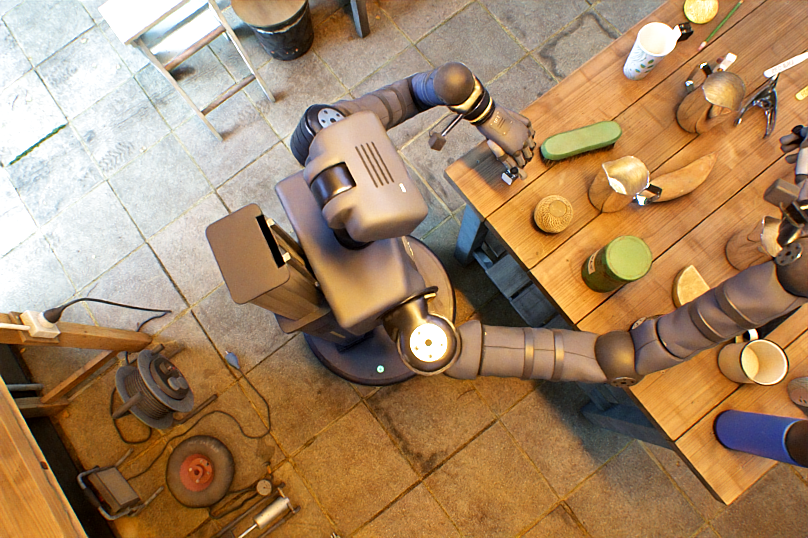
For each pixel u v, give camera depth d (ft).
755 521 5.319
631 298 3.329
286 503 5.627
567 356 2.578
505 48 6.672
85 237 6.604
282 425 5.916
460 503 5.590
